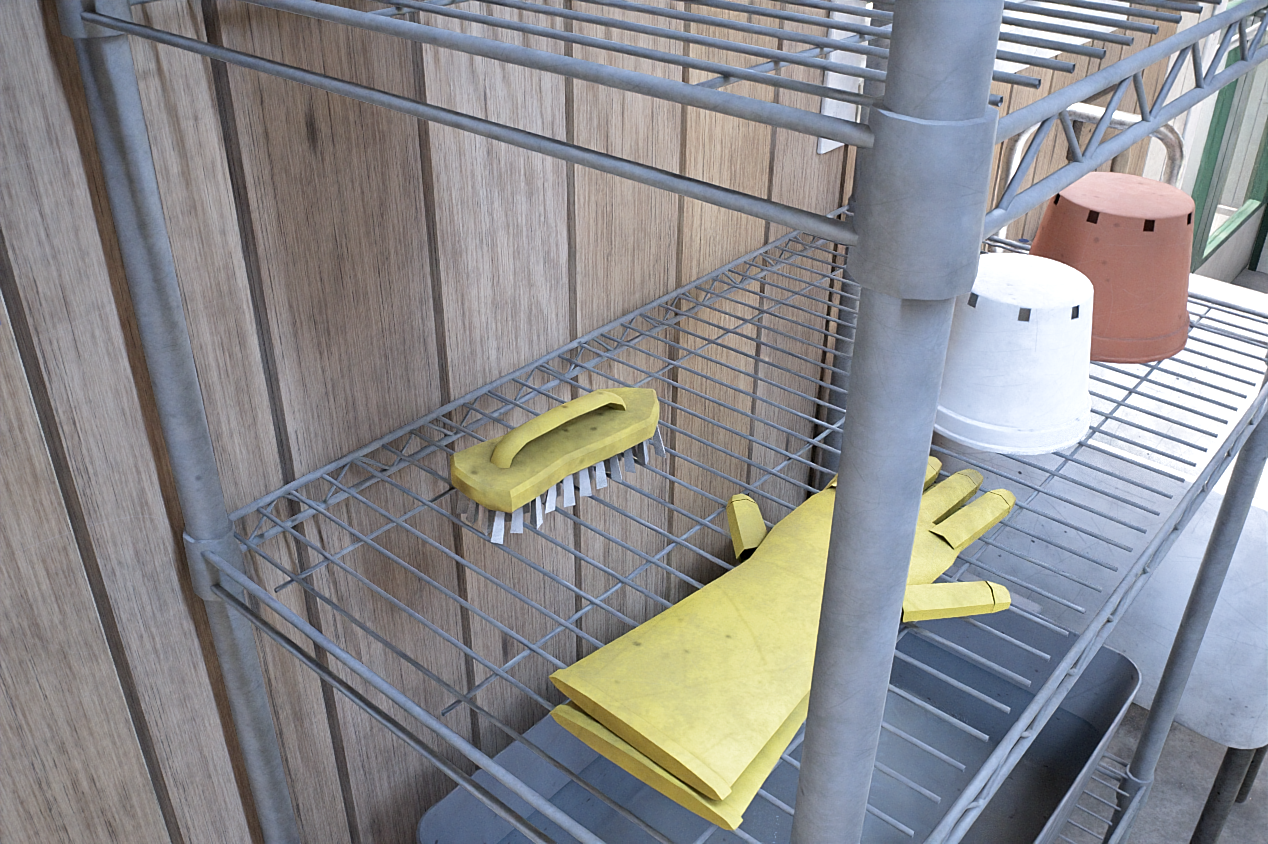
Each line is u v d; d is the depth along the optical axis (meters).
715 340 0.923
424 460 0.854
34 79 0.544
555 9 0.384
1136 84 0.353
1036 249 0.921
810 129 0.281
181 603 0.724
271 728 0.771
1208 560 1.079
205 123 0.623
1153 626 1.267
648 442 0.776
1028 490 1.299
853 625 0.339
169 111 0.604
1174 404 0.835
